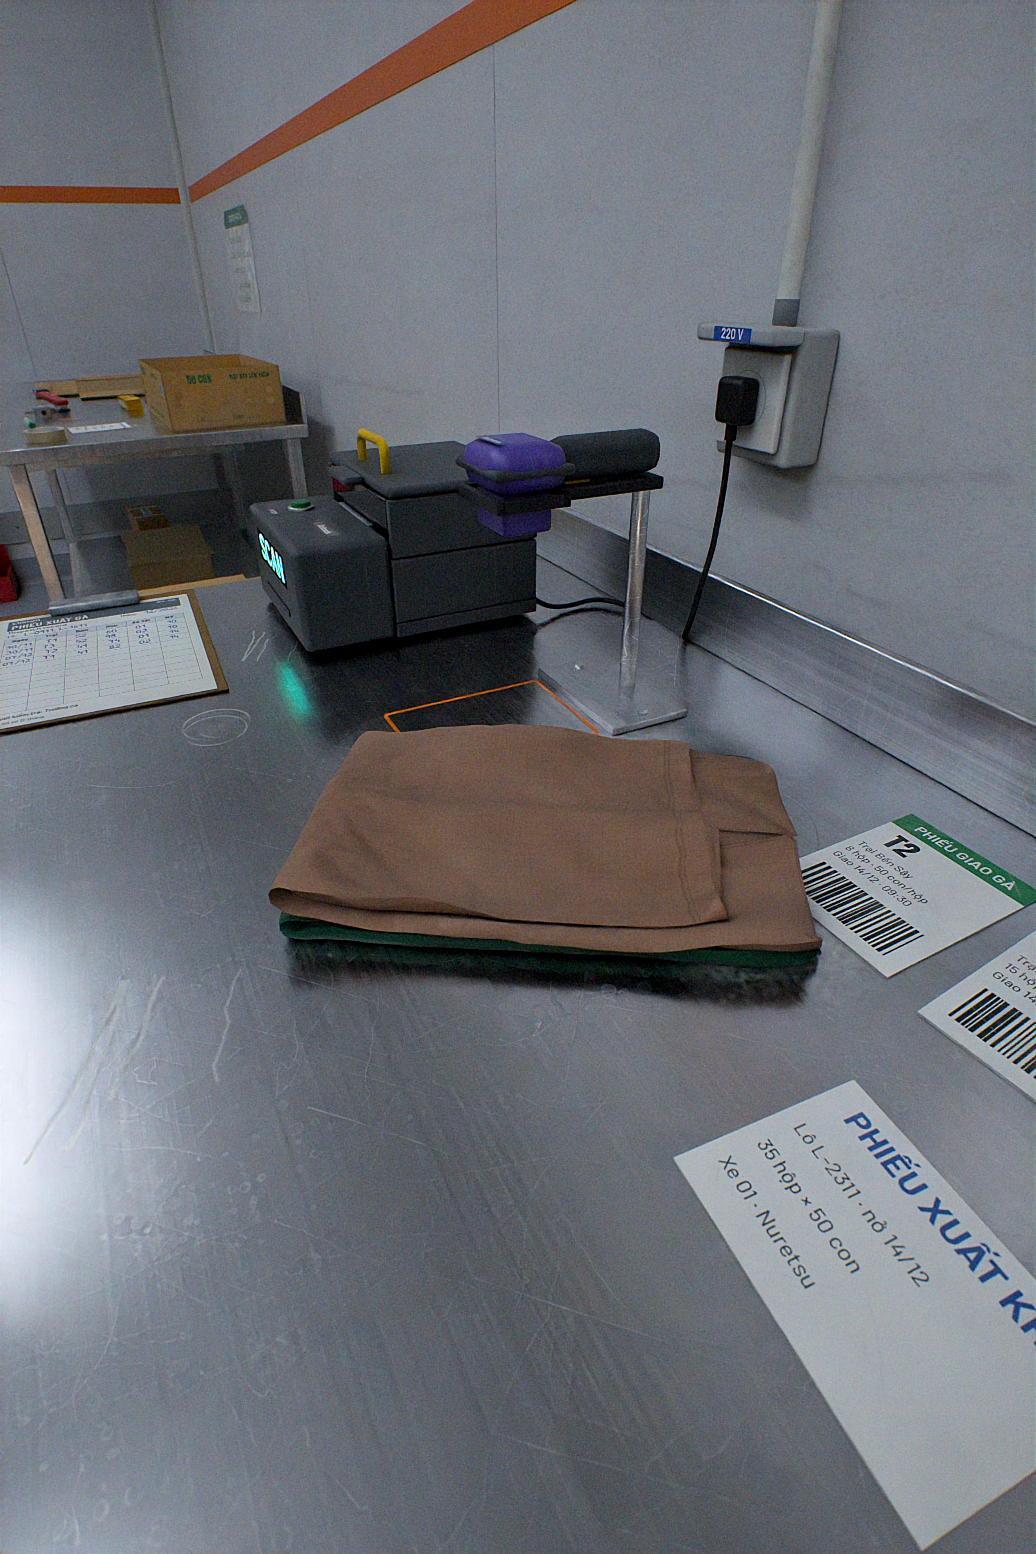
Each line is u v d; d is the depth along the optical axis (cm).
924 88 57.4
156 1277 31.8
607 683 75.9
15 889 52.1
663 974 45.6
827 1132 36.9
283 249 218.3
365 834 51.8
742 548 87.1
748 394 71.4
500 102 106.7
